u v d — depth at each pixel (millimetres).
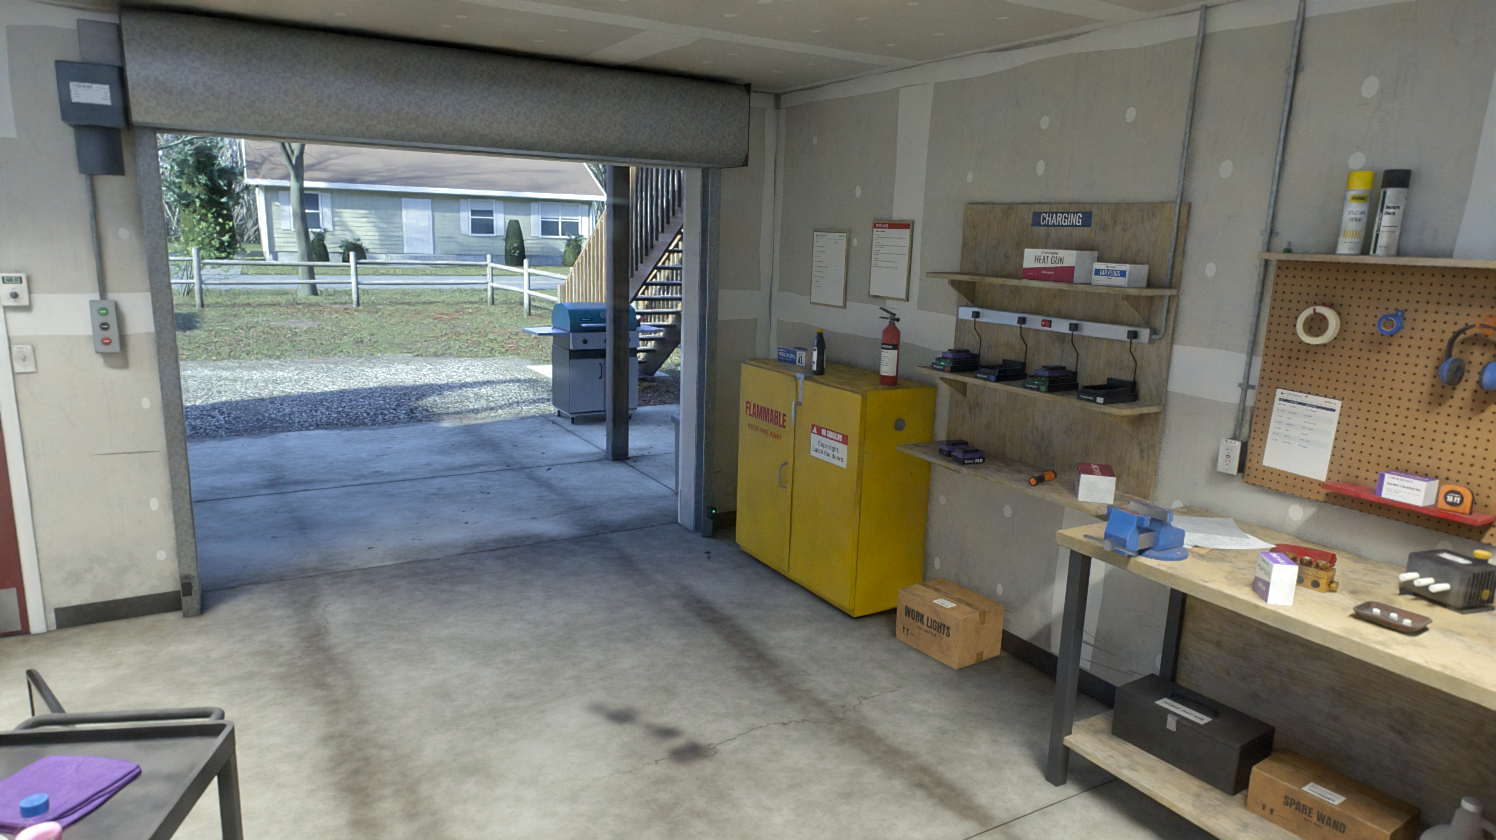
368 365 11777
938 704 3703
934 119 4319
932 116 4329
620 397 7284
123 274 3996
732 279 5499
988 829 2935
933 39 3797
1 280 3773
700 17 3533
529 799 3010
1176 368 3354
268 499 6089
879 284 4735
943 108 4263
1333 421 2883
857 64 4408
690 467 5667
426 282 20196
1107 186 3543
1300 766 2755
